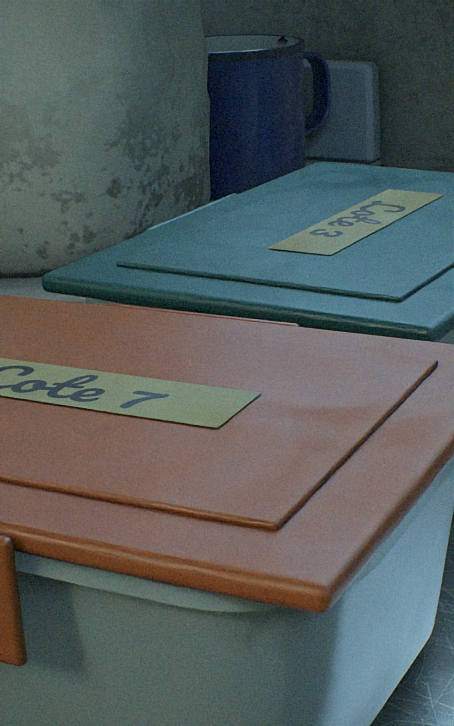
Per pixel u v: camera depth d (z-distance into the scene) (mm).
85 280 412
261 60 701
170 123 609
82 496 267
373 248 425
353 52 807
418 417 298
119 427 296
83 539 250
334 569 235
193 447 284
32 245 593
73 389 318
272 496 260
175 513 259
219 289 396
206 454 281
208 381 321
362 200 487
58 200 589
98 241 599
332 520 253
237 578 236
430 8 774
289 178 534
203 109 644
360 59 806
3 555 253
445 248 422
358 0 795
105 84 577
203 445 285
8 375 329
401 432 291
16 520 258
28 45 569
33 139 574
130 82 585
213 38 773
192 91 626
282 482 266
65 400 312
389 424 295
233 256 423
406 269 402
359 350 337
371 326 364
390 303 376
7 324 369
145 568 244
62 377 326
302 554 241
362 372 322
